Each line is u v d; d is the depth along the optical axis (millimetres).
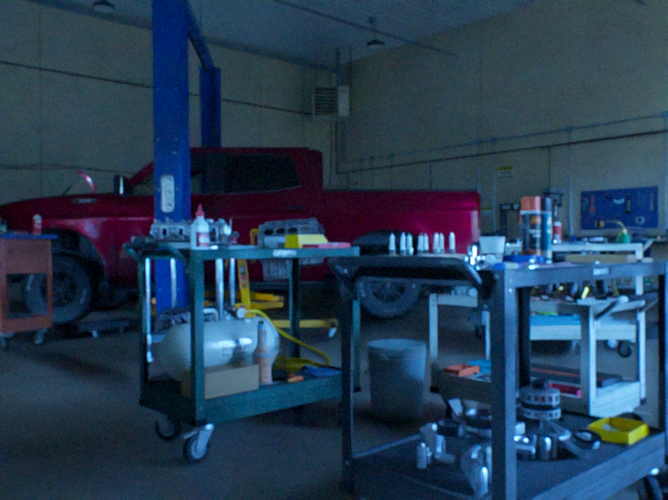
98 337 6278
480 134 12374
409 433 2979
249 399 2710
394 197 7507
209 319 4257
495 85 12108
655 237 9443
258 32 12895
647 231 10083
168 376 4348
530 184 11591
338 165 15385
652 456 2006
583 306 2528
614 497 2206
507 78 11914
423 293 11604
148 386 2846
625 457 1878
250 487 2329
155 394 2802
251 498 2227
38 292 7240
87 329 6143
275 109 14220
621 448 1947
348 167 15127
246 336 2974
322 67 15012
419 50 13473
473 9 11821
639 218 10148
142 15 11892
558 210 11194
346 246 3120
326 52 14286
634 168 10219
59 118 11122
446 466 1803
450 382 3023
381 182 14339
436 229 7510
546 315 5482
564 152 11097
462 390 2972
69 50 11234
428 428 1741
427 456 1718
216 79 9888
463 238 7549
